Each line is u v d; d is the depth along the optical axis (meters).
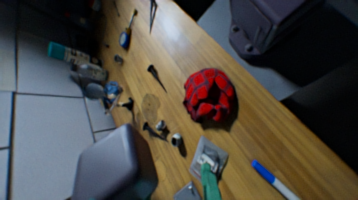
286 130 0.235
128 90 0.529
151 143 0.431
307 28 0.342
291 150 0.229
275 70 0.375
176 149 0.371
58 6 0.871
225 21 0.471
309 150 0.216
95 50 0.746
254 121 0.264
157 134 0.404
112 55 0.626
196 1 1.370
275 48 0.344
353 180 0.188
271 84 0.378
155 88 0.438
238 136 0.280
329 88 0.776
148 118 0.448
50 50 0.481
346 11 0.182
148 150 0.054
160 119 0.415
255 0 0.241
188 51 0.371
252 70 0.410
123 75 0.558
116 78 0.590
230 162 0.285
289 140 0.231
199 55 0.349
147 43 0.479
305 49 0.341
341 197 0.193
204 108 0.291
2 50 0.424
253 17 0.278
